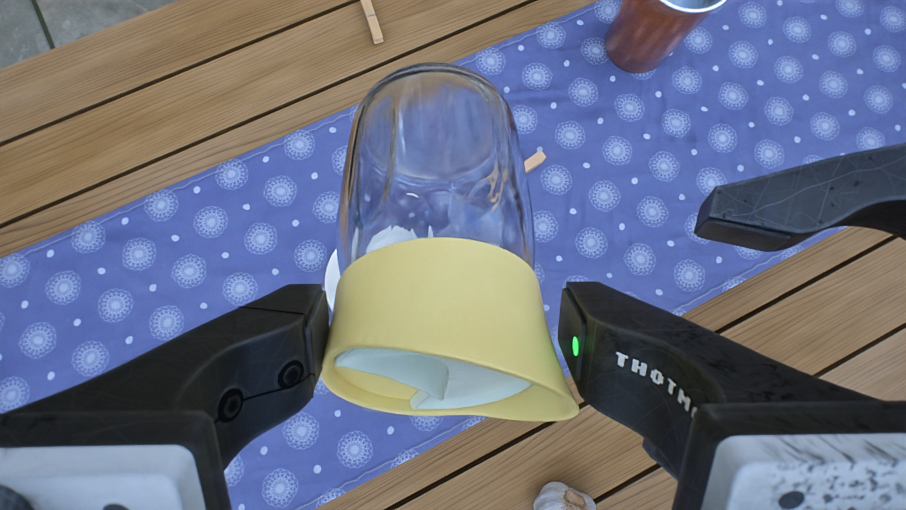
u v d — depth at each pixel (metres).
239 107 0.557
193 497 0.058
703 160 0.569
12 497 0.053
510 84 0.575
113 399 0.080
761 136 0.578
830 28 0.607
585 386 0.116
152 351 0.095
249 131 0.553
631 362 0.105
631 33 0.527
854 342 0.540
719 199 0.129
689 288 0.542
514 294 0.119
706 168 0.568
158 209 0.532
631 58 0.559
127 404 0.079
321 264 0.529
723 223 0.128
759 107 0.584
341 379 0.138
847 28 0.608
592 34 0.591
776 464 0.055
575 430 0.512
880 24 0.611
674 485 0.506
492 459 0.503
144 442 0.057
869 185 0.119
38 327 0.506
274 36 0.574
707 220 0.131
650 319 0.108
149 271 0.520
